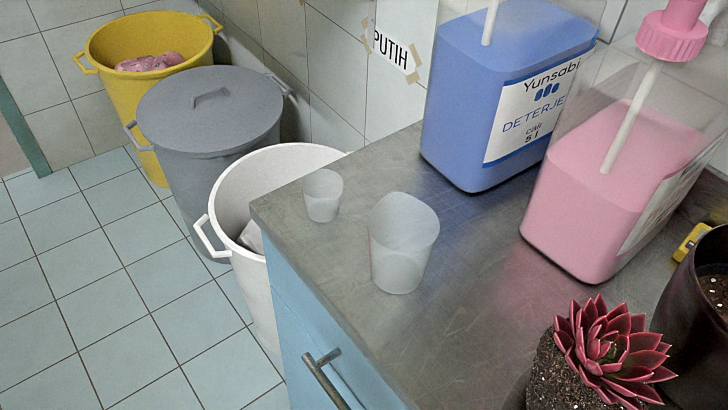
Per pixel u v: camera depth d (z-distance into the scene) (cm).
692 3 41.8
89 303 154.8
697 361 45.7
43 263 163.9
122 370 141.4
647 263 64.4
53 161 188.4
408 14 99.6
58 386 137.8
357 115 131.0
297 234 65.6
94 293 157.2
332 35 124.4
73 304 154.4
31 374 139.8
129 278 161.2
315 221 67.1
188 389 138.5
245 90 142.2
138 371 141.3
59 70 171.2
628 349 43.4
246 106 137.4
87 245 169.1
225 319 152.8
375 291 60.3
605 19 69.0
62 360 142.7
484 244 65.6
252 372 142.2
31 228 173.0
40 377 139.3
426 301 59.6
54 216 176.9
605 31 69.7
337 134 144.1
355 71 123.1
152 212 179.6
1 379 138.6
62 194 183.7
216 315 153.6
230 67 150.9
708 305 43.2
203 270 164.2
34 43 162.0
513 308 59.4
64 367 141.4
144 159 178.3
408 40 102.9
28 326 149.2
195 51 179.5
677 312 47.0
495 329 57.5
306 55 138.9
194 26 172.6
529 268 63.3
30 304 153.9
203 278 162.1
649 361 43.4
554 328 48.0
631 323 46.0
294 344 85.3
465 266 63.2
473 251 64.7
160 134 129.8
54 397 135.8
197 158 129.4
